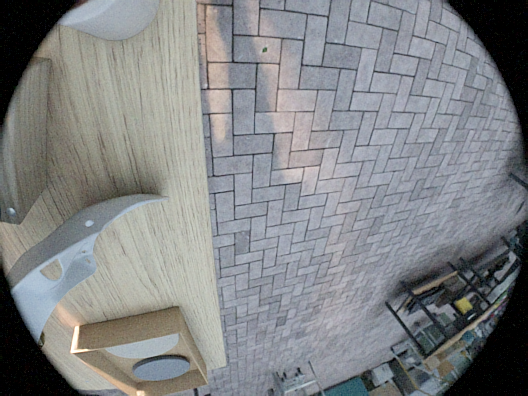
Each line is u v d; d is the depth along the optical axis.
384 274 2.528
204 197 0.235
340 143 1.332
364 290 2.588
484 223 2.847
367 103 1.232
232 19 0.840
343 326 3.059
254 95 1.033
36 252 0.109
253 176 1.267
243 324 2.148
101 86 0.155
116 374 0.350
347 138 1.323
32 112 0.126
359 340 3.777
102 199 0.202
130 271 0.258
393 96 1.256
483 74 1.372
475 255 3.505
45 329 0.269
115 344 0.268
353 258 2.089
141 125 0.179
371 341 4.124
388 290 2.850
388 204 1.803
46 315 0.160
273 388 3.921
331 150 1.334
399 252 2.340
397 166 1.590
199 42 0.850
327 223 1.690
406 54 1.133
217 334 0.398
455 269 2.964
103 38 0.133
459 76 1.320
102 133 0.173
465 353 2.359
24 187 0.135
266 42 0.922
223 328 2.081
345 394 5.433
